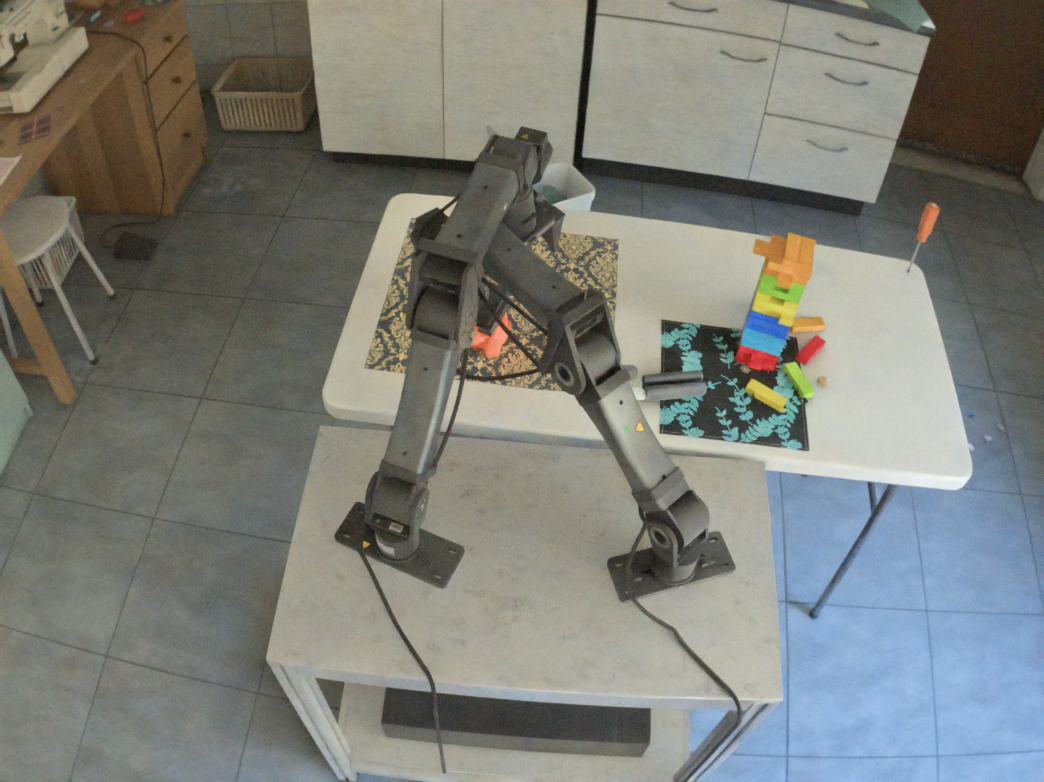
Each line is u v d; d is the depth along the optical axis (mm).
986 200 3216
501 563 1286
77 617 1958
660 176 3069
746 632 1221
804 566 2131
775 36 2471
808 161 2828
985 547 2165
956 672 1931
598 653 1199
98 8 2521
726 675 1178
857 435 1467
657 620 1207
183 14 2611
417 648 1195
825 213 3050
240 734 1810
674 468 1189
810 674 1943
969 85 3102
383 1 2498
